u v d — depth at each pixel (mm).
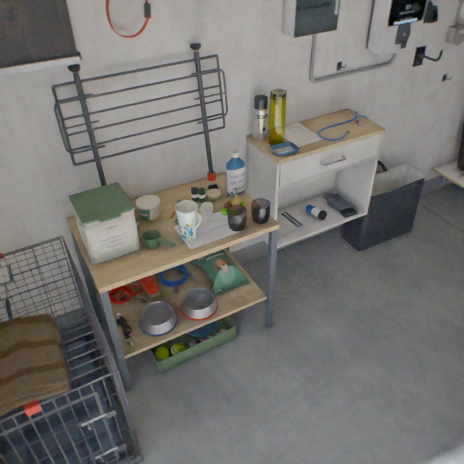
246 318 2391
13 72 1524
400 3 2089
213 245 1827
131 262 1758
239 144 2235
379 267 2674
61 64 1581
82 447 1844
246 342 2270
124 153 1873
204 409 1993
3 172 1766
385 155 2815
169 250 1809
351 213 2531
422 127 2840
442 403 1992
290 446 1858
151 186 2123
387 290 2528
